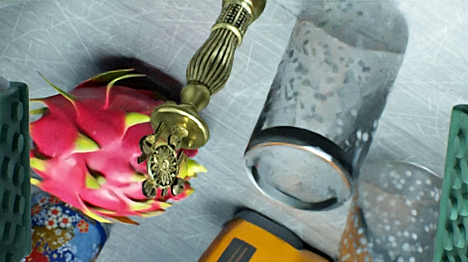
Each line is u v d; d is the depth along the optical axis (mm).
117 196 470
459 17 387
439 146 460
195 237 644
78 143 460
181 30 465
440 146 460
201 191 589
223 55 300
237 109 501
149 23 470
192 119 276
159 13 461
